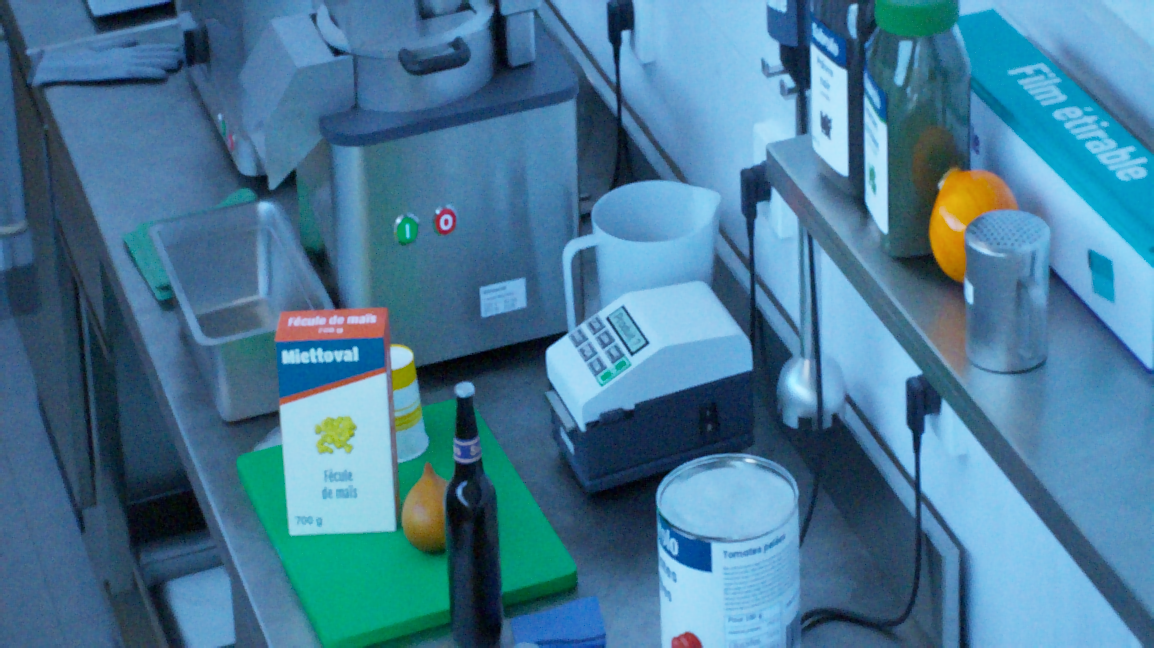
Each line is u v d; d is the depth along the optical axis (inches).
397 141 160.88
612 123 178.94
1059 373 110.85
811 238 145.68
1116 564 101.21
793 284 158.73
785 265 159.45
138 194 183.85
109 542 208.94
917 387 140.36
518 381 164.37
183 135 189.72
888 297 116.12
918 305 115.23
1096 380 110.33
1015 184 118.26
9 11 206.20
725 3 162.64
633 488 155.50
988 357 111.07
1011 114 117.93
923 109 116.22
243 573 151.41
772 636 140.72
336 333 149.40
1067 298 115.03
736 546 138.76
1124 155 115.09
